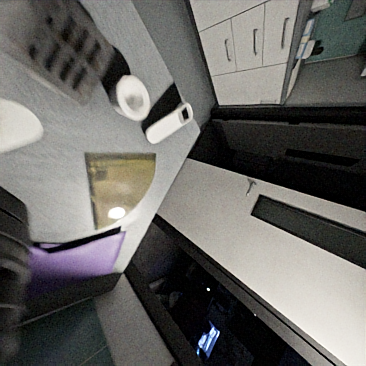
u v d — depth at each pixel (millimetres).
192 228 1285
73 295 303
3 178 166
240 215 1119
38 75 139
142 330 339
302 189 3963
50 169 197
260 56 1141
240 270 978
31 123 166
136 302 401
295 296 800
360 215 795
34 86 159
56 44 156
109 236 316
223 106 1862
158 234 2085
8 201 155
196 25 1221
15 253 116
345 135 1249
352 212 816
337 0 1037
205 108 1840
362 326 656
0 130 150
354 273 727
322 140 1422
